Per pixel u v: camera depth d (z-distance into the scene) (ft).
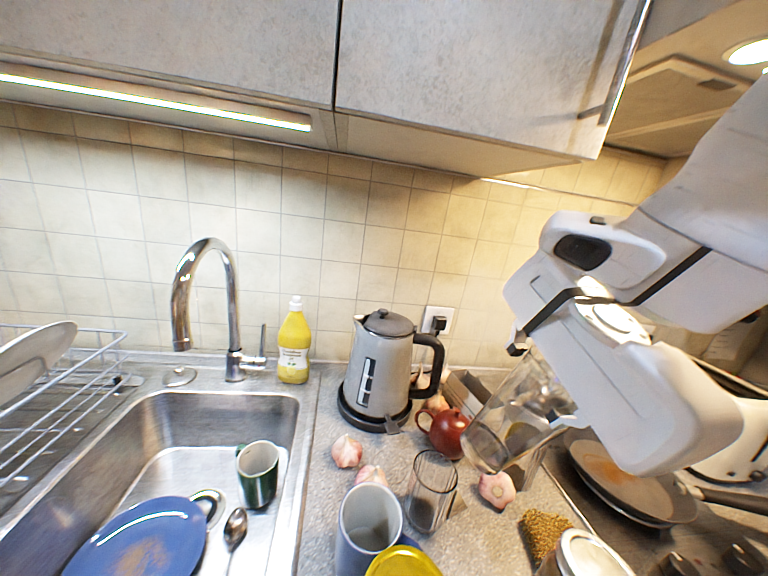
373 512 1.198
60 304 2.018
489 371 2.705
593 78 1.033
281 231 2.031
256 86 0.916
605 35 0.986
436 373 1.815
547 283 0.861
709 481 1.770
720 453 1.690
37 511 1.170
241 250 2.044
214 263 2.053
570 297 0.739
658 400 0.556
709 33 0.879
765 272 0.438
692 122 1.480
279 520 1.229
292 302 1.939
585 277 0.807
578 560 0.875
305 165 1.895
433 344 1.756
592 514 1.438
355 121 1.101
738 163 0.424
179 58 0.865
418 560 0.837
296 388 2.076
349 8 0.873
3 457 1.329
